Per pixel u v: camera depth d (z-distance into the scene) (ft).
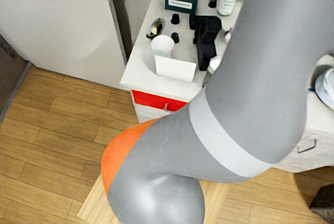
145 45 2.923
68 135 5.391
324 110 2.600
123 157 1.180
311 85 2.724
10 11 3.953
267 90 0.656
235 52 0.706
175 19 2.984
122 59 4.452
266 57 0.621
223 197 2.497
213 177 0.890
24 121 5.515
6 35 5.150
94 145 5.307
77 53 4.737
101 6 3.237
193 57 2.857
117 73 5.065
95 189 2.522
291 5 0.540
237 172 0.831
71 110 5.631
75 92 5.817
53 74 6.017
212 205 2.466
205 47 2.553
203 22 2.995
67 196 4.875
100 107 5.664
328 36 0.548
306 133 2.823
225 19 3.099
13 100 5.728
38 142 5.320
